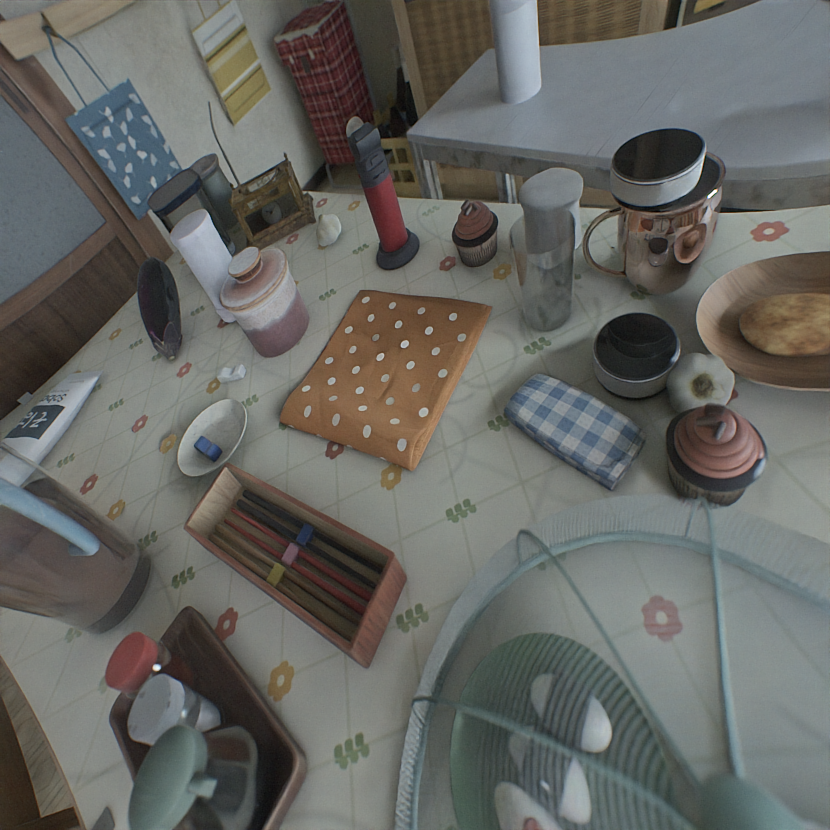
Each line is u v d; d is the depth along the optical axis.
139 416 0.726
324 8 2.126
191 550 0.540
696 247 0.457
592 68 0.989
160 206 0.823
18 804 0.612
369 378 0.588
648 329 0.455
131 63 1.848
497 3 0.922
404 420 0.521
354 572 0.440
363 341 0.632
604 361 0.452
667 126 0.792
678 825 0.280
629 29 1.333
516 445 0.469
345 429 0.537
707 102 0.787
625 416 0.432
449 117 1.098
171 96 1.970
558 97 0.973
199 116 2.073
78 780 0.440
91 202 1.843
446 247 0.695
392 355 0.597
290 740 0.369
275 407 0.628
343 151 2.407
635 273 0.497
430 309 0.617
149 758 0.314
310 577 0.453
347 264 0.763
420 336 0.598
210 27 1.994
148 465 0.652
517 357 0.531
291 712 0.402
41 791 1.251
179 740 0.312
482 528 0.433
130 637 0.403
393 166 2.164
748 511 0.368
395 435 0.499
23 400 0.871
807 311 0.424
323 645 0.424
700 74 0.836
